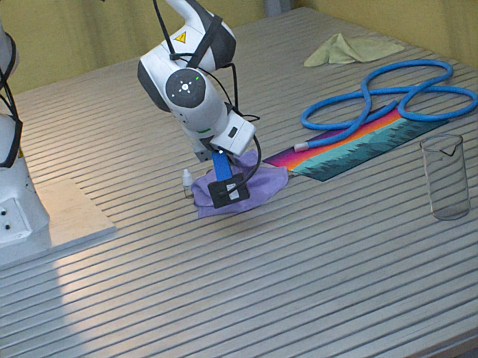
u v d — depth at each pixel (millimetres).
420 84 2704
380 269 1996
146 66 2126
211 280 2080
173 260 2182
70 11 3575
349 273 2005
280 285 2014
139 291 2094
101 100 3150
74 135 2936
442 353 1756
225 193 2143
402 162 2389
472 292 1866
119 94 3167
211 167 2563
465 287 1891
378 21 3389
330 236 2147
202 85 2057
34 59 3574
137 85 3211
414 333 1789
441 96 2687
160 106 2136
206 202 2373
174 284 2093
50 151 2860
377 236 2110
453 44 3051
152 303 2044
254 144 2645
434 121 2550
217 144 2167
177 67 2083
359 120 2578
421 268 1971
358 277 1997
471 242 2020
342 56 3069
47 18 3554
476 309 1817
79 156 2790
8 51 2326
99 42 3637
